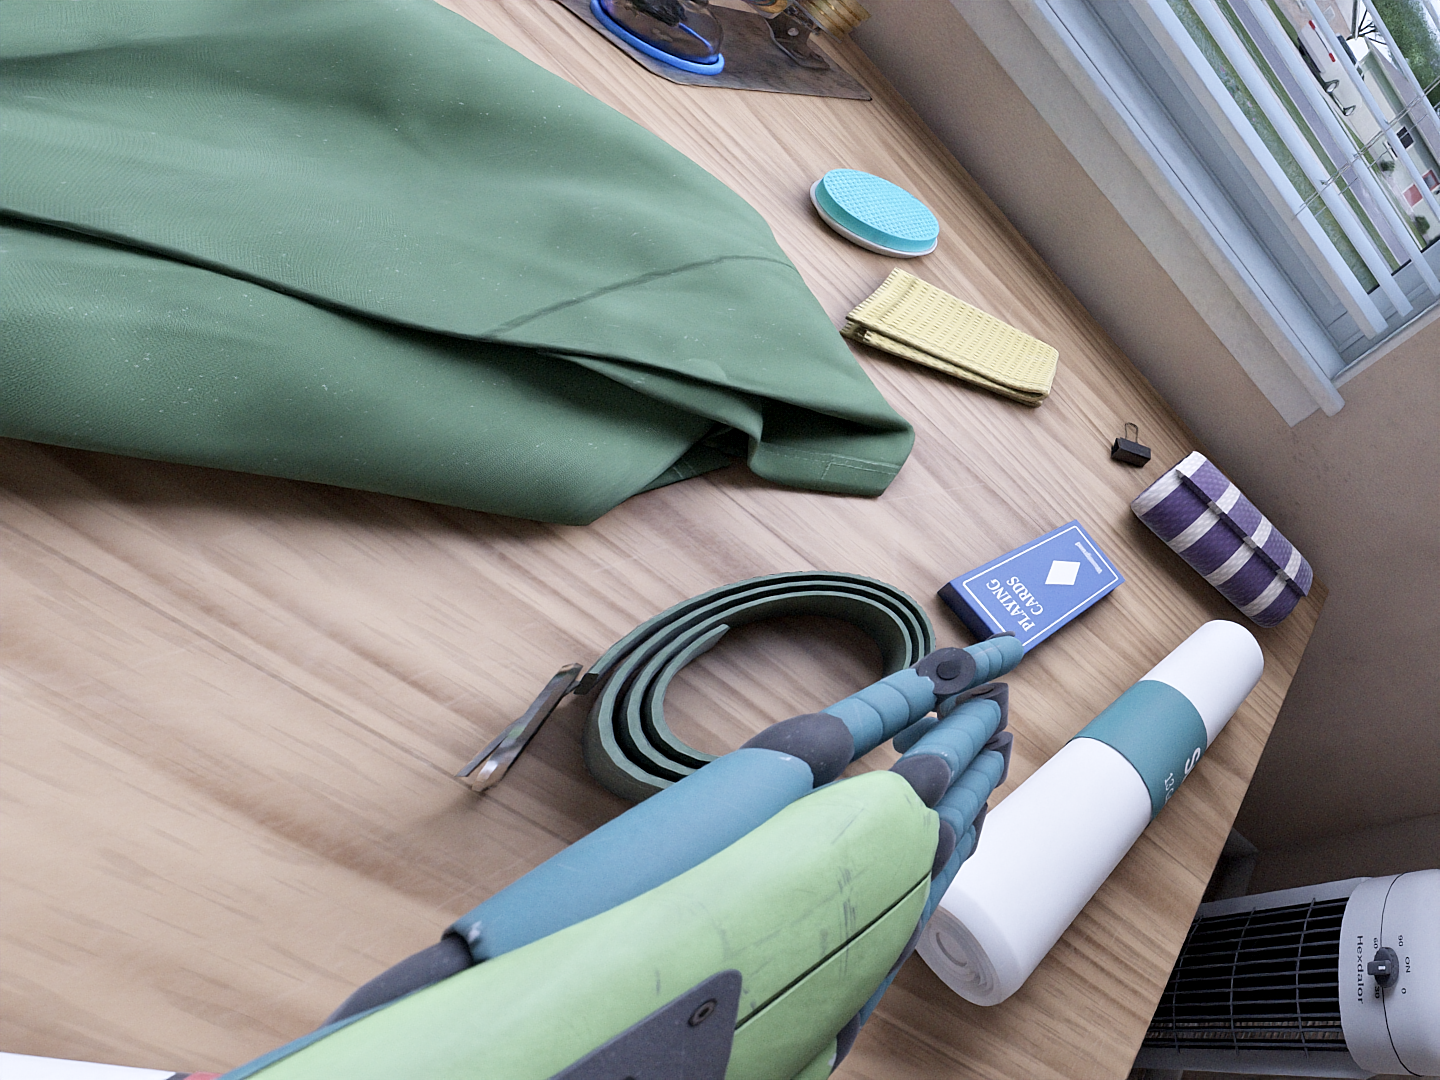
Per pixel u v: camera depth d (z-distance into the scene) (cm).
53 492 13.3
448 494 16.9
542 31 26.6
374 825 14.4
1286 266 56.8
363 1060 6.3
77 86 14.6
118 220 13.6
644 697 18.4
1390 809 86.2
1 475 13.0
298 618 15.0
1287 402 53.6
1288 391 53.0
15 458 13.2
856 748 12.7
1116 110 42.7
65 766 12.1
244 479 15.3
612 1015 7.6
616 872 8.6
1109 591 35.4
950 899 19.3
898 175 40.5
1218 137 50.6
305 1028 12.7
